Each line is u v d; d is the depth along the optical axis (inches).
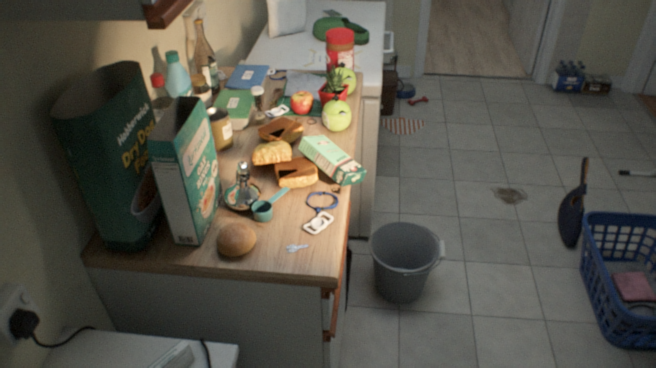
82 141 36.23
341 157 51.18
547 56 137.88
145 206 43.32
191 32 64.42
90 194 39.57
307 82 67.80
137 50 52.31
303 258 43.32
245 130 59.59
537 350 75.44
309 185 51.23
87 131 35.72
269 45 85.03
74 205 42.77
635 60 133.44
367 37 83.81
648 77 138.71
